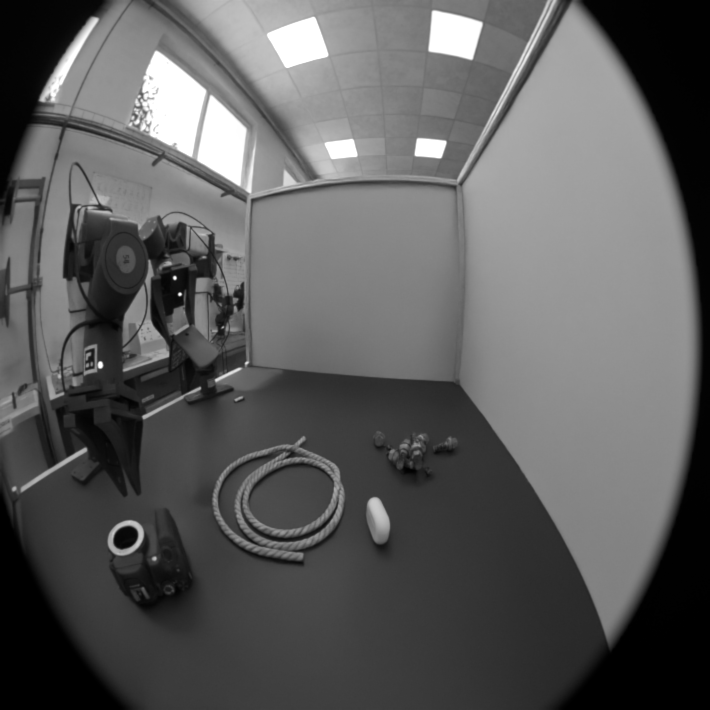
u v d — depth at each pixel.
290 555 0.245
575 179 0.176
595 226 0.154
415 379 0.970
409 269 0.917
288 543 0.262
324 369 1.053
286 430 0.576
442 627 0.148
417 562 0.240
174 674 0.058
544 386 0.317
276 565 0.236
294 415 0.658
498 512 0.284
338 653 0.137
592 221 0.159
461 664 0.100
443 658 0.114
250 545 0.247
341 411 0.693
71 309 0.200
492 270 0.576
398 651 0.134
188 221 1.708
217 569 0.207
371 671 0.117
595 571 0.075
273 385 0.884
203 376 0.708
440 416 0.643
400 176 0.850
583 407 0.198
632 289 0.094
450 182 0.805
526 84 0.214
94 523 0.152
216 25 0.968
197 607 0.148
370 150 3.848
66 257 0.164
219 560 0.221
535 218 0.324
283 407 0.704
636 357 0.091
